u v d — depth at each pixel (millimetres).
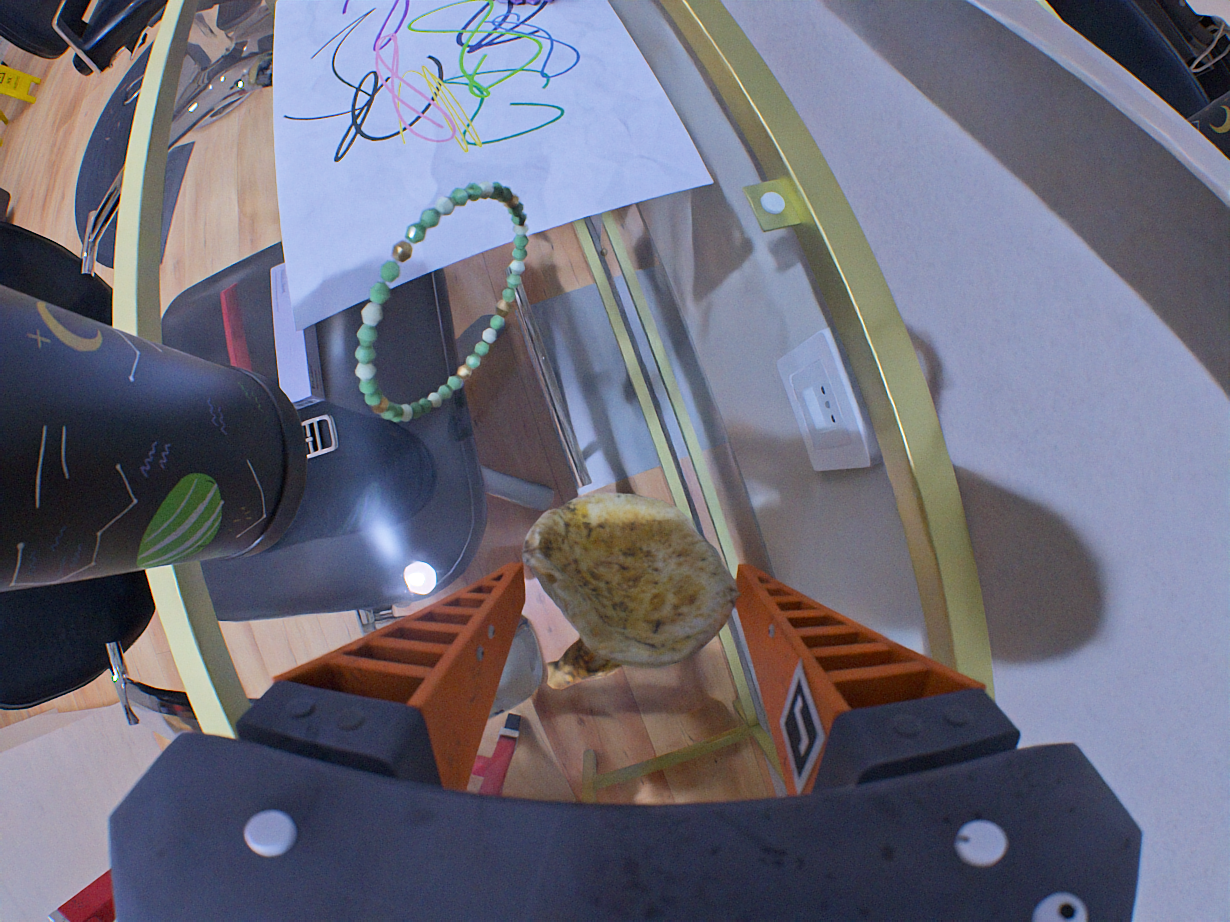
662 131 179
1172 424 86
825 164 181
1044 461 145
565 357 975
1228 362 62
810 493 384
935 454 174
